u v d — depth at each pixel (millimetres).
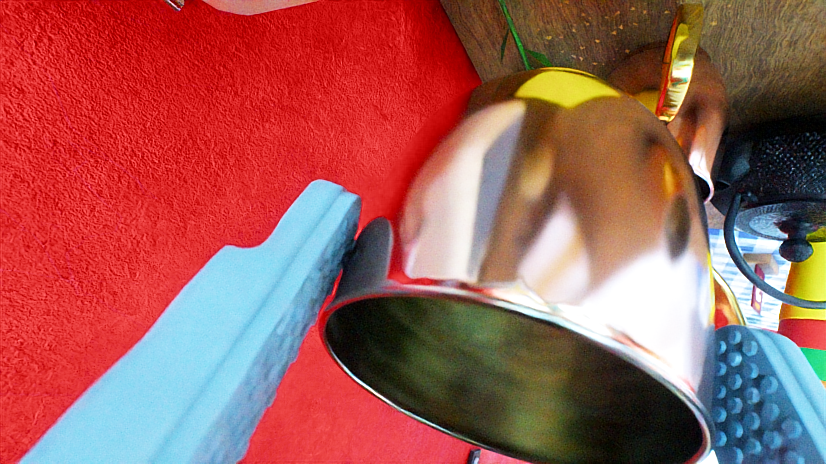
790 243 289
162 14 144
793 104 278
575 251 61
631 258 62
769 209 288
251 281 58
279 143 193
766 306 1105
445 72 307
